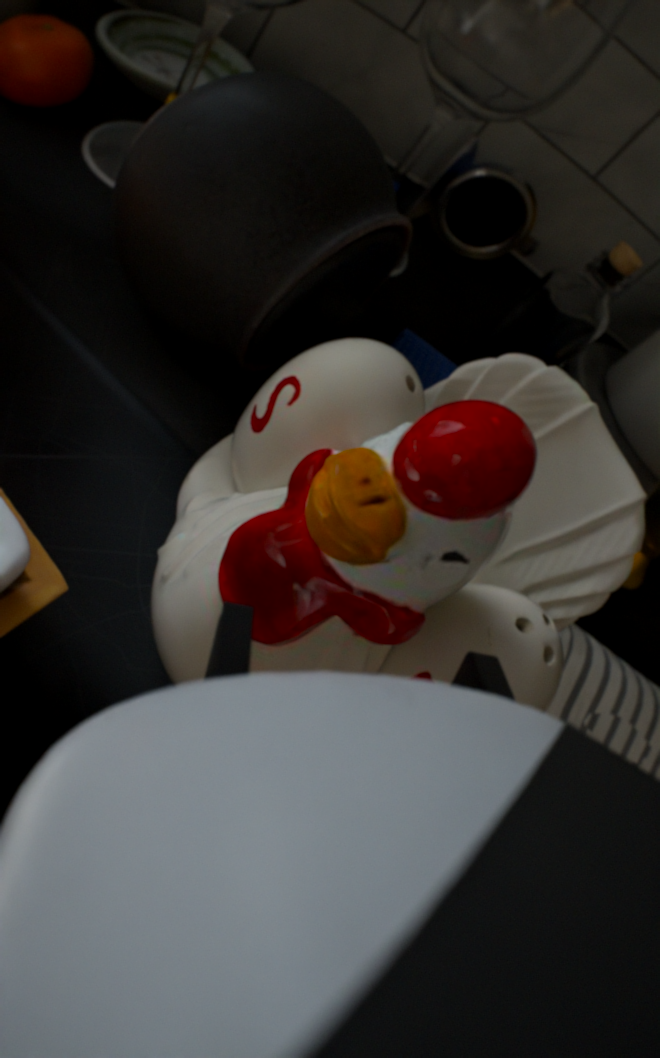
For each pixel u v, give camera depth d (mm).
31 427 192
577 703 241
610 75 316
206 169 165
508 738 51
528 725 54
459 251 382
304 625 131
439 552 113
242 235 171
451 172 339
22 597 134
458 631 145
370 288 231
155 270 185
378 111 375
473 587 156
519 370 174
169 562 167
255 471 174
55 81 239
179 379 230
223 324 195
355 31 335
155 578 172
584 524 169
